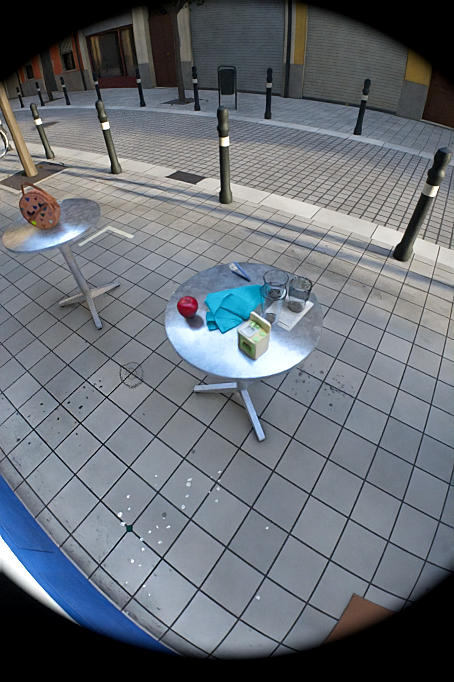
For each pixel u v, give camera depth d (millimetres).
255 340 880
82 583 992
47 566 914
